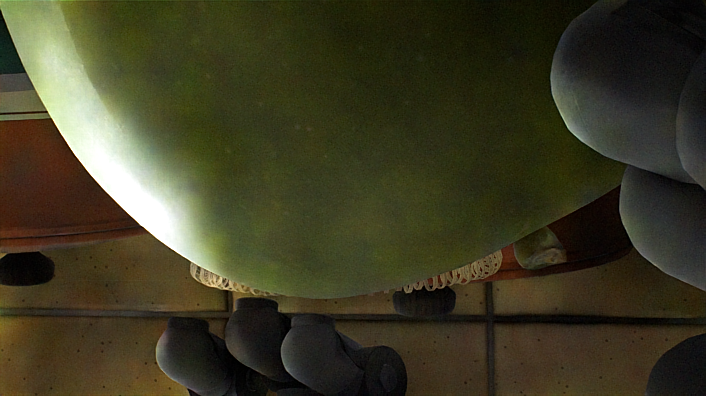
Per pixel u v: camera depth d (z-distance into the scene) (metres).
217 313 0.797
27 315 0.816
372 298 0.779
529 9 0.176
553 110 0.181
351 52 0.177
